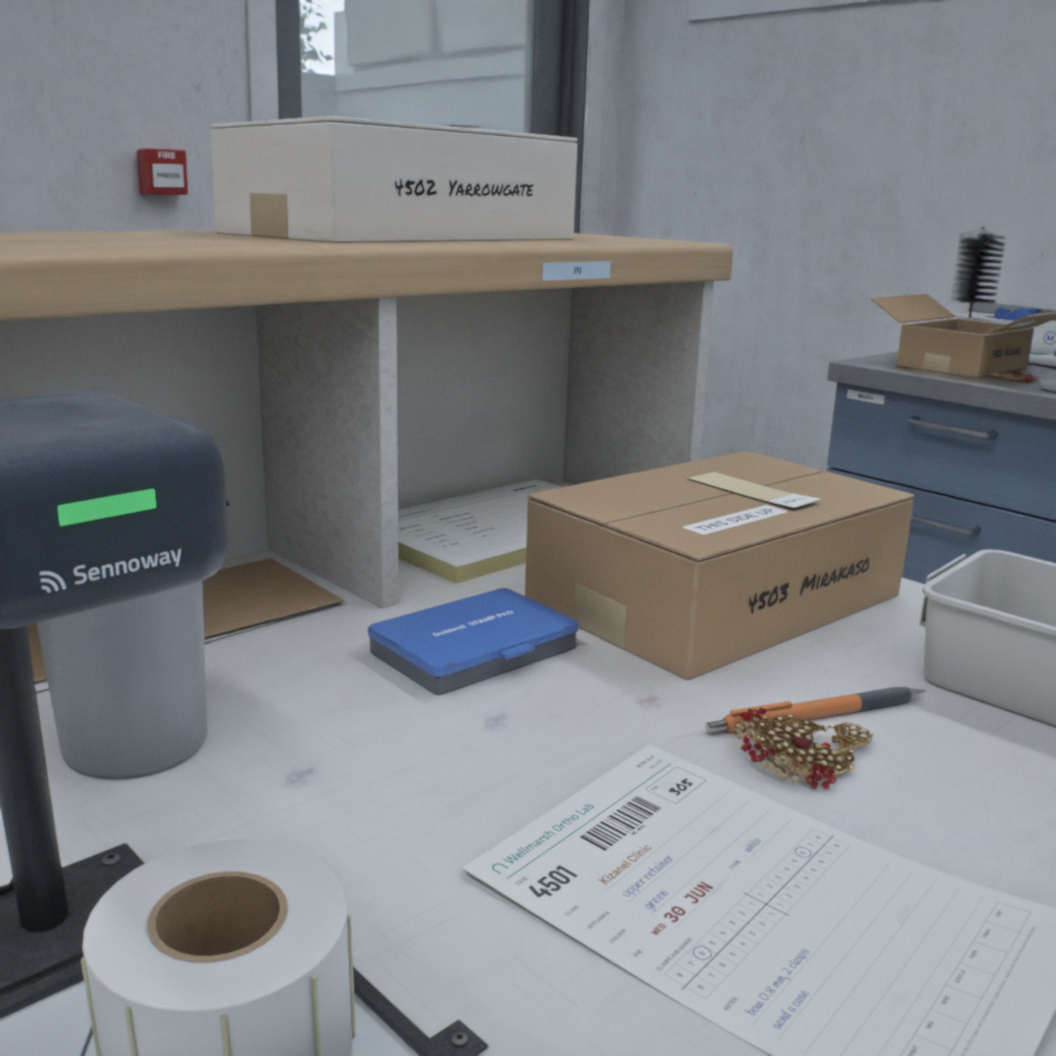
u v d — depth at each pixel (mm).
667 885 420
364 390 661
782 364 2638
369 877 421
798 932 396
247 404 757
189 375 720
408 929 391
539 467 992
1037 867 438
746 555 609
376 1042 337
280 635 648
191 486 259
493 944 385
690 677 605
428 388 873
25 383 643
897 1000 359
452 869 428
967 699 591
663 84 2736
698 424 893
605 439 968
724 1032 346
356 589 714
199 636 496
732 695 588
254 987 284
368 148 660
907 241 2330
